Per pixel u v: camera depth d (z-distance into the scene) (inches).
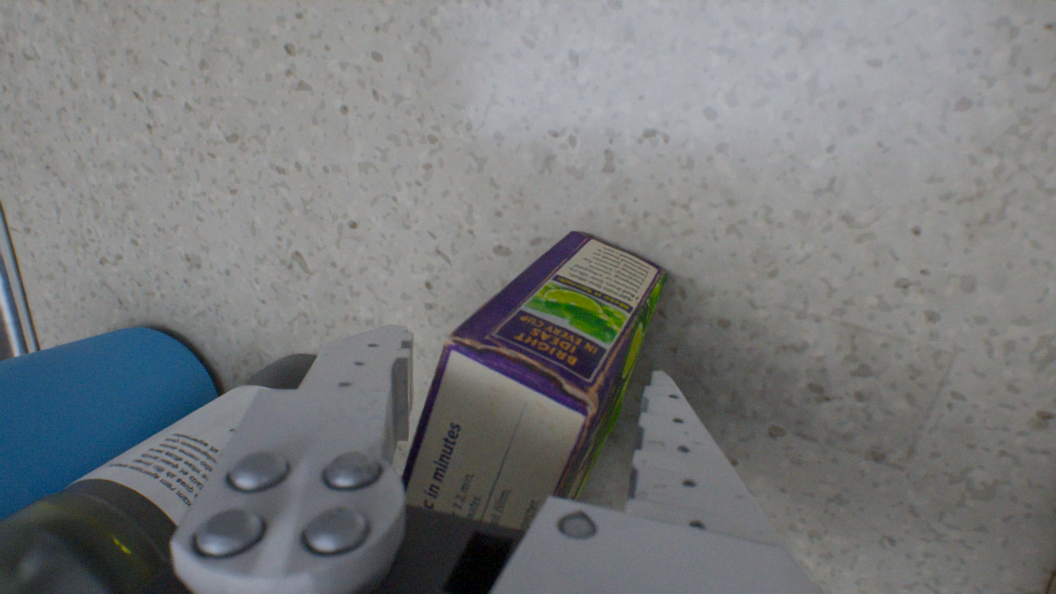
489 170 7.00
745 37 5.90
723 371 6.85
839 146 5.92
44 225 9.22
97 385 7.69
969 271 5.89
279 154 7.73
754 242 6.38
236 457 3.13
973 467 6.37
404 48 6.89
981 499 6.43
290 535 2.69
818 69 5.80
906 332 6.20
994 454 6.28
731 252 6.47
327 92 7.31
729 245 6.46
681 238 6.58
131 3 7.75
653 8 6.06
